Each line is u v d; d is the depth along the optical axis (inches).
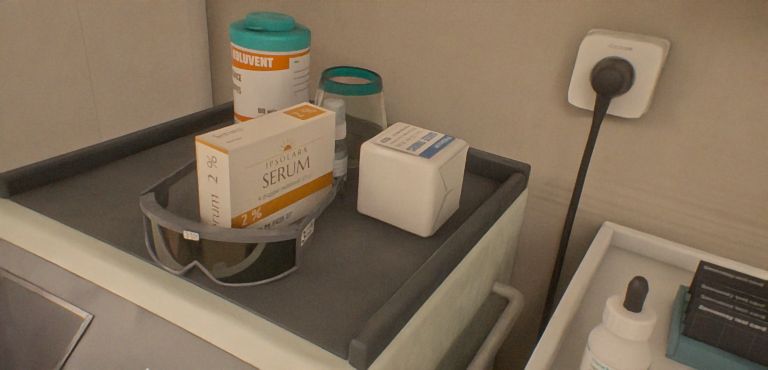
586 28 26.34
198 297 18.76
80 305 19.77
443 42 29.95
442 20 29.57
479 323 26.55
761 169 25.04
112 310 19.33
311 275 19.98
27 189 23.57
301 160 22.00
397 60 31.67
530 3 27.16
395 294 18.28
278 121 21.41
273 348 17.20
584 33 26.45
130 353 18.55
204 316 18.29
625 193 28.01
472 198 25.94
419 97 31.76
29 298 20.43
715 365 19.94
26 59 29.24
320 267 20.42
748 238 26.19
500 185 27.33
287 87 27.66
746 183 25.47
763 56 23.70
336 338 17.40
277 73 27.16
